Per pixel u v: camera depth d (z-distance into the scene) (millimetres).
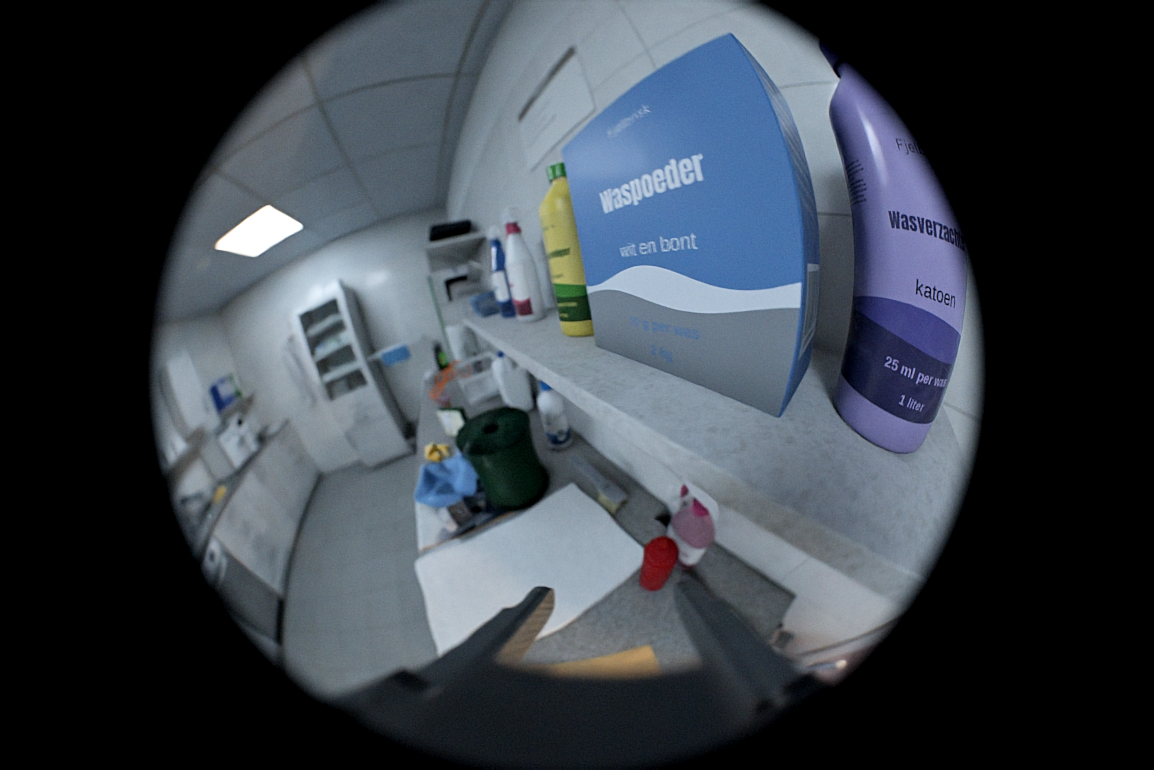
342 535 1148
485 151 668
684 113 73
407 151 864
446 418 896
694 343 146
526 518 530
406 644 513
